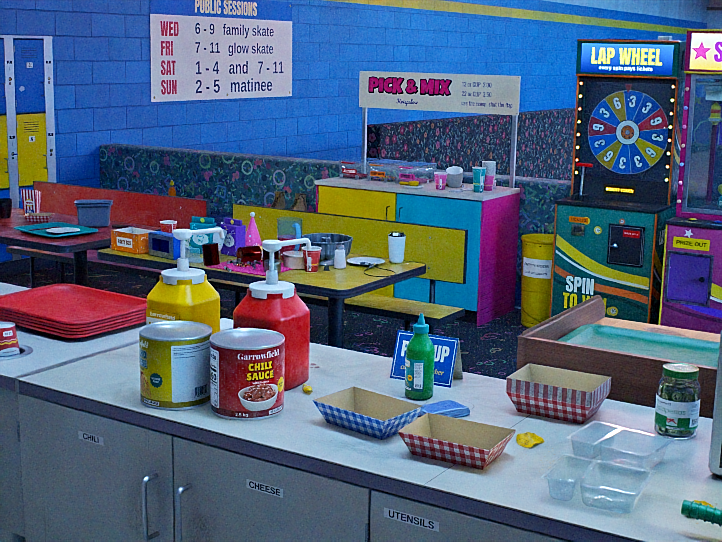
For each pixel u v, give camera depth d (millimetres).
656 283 6366
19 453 2486
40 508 2447
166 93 10131
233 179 8718
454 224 7020
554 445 2068
